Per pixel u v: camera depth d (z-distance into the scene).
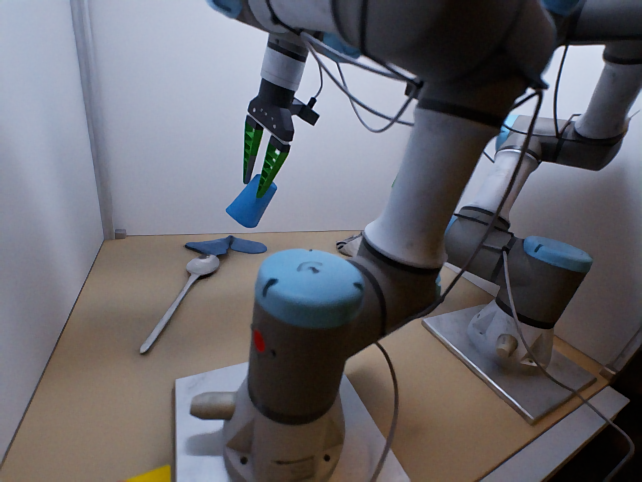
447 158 0.227
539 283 0.418
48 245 0.352
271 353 0.207
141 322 0.424
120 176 0.604
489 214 0.482
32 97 0.324
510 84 0.199
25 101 0.308
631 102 0.383
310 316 0.189
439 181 0.235
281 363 0.208
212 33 0.573
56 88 0.393
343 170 0.851
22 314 0.288
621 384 1.726
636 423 1.468
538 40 0.189
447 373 0.438
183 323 0.437
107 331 0.397
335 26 0.186
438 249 0.267
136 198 0.635
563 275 0.401
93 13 0.488
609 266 0.513
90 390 0.318
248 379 0.248
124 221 0.643
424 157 0.235
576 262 0.392
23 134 0.302
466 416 0.373
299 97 0.704
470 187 0.749
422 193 0.243
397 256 0.258
